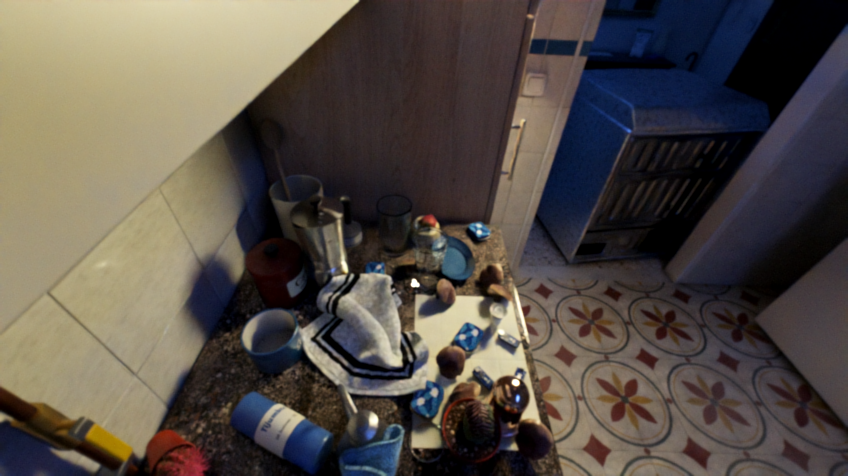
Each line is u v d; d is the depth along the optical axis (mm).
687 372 1606
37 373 358
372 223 928
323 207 636
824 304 1495
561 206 2114
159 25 71
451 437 484
